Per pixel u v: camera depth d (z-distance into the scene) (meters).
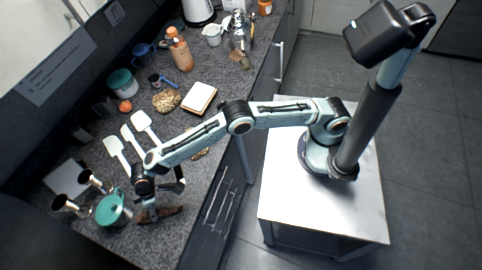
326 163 0.728
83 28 0.976
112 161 0.916
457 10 1.741
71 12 0.549
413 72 2.055
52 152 0.947
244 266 1.388
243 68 1.101
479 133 1.691
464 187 1.505
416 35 0.336
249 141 1.255
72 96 0.999
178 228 0.755
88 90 1.050
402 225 1.422
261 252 1.418
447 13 1.790
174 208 0.771
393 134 1.753
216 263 1.275
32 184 0.897
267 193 0.870
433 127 1.751
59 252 1.096
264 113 0.589
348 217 0.798
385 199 1.511
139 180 0.589
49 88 0.901
